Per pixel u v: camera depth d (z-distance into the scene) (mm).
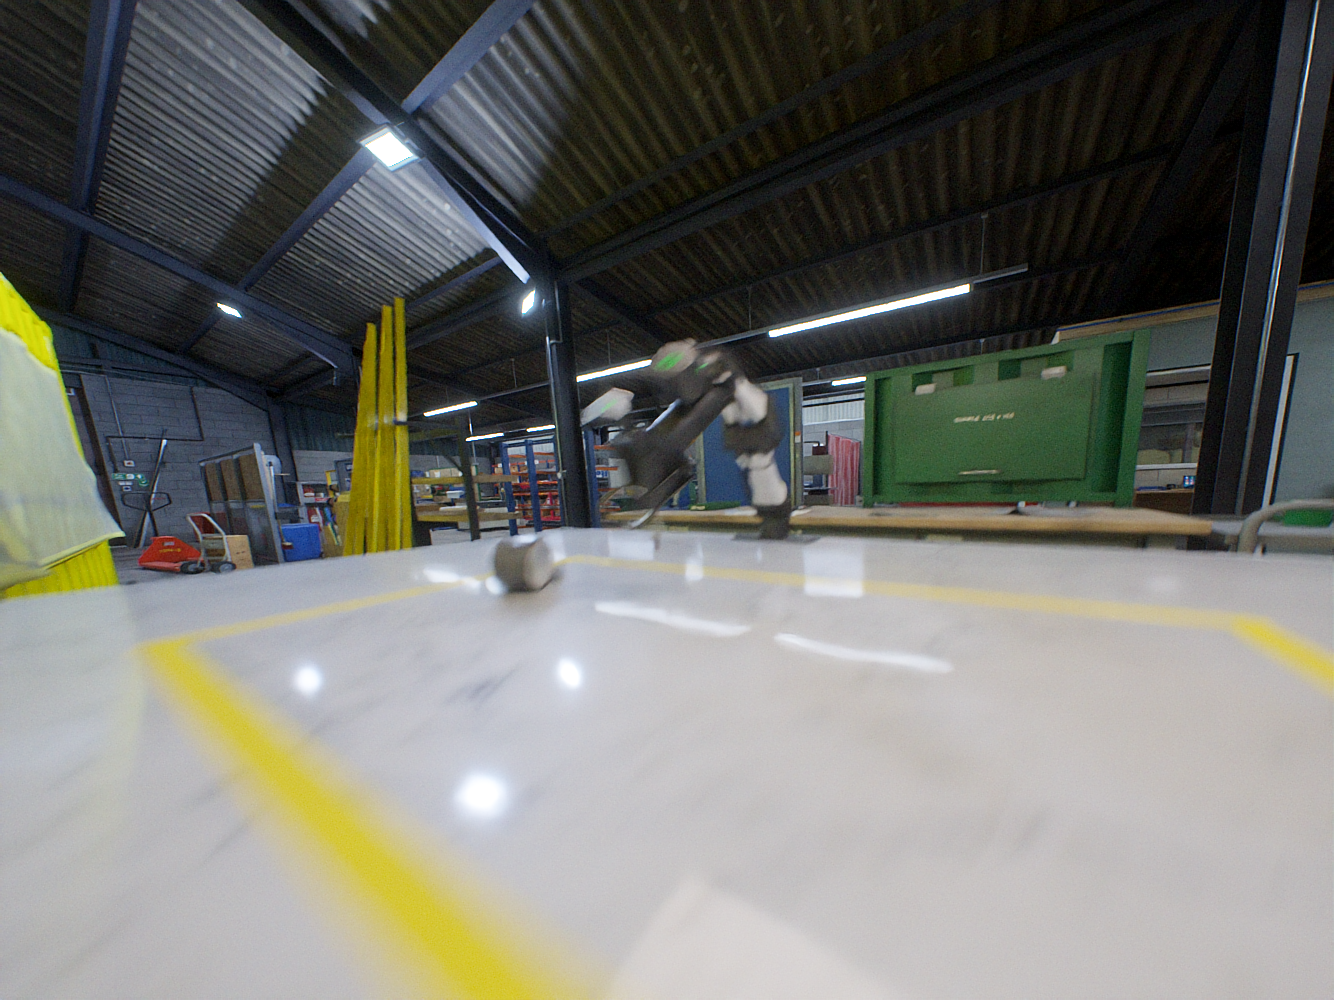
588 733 239
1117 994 112
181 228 4869
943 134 2955
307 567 834
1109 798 180
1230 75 2240
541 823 176
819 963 121
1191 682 276
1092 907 135
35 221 5099
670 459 488
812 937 128
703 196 3522
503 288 5028
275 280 5538
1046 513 1328
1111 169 3043
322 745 235
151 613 525
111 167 4143
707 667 321
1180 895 138
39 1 2895
